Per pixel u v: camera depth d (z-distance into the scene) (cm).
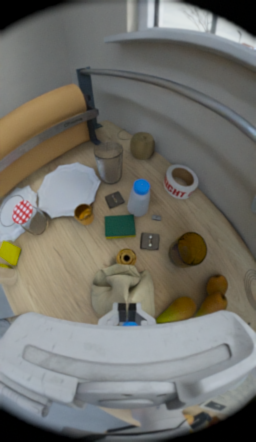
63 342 6.6
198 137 33.0
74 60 41.1
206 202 41.3
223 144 27.4
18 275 32.0
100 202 41.3
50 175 44.7
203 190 44.5
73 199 41.0
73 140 41.8
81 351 6.1
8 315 89.1
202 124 28.8
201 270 32.8
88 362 5.3
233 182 31.4
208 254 34.5
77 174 45.1
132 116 49.5
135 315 12.2
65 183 43.7
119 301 15.4
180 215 39.5
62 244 36.2
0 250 32.4
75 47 30.9
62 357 5.4
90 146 52.4
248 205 30.0
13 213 29.1
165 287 31.6
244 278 30.4
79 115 33.6
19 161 33.4
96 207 40.7
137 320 11.8
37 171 47.9
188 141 37.1
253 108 13.5
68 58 41.7
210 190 41.5
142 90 35.2
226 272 31.9
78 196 41.4
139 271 33.4
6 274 27.3
